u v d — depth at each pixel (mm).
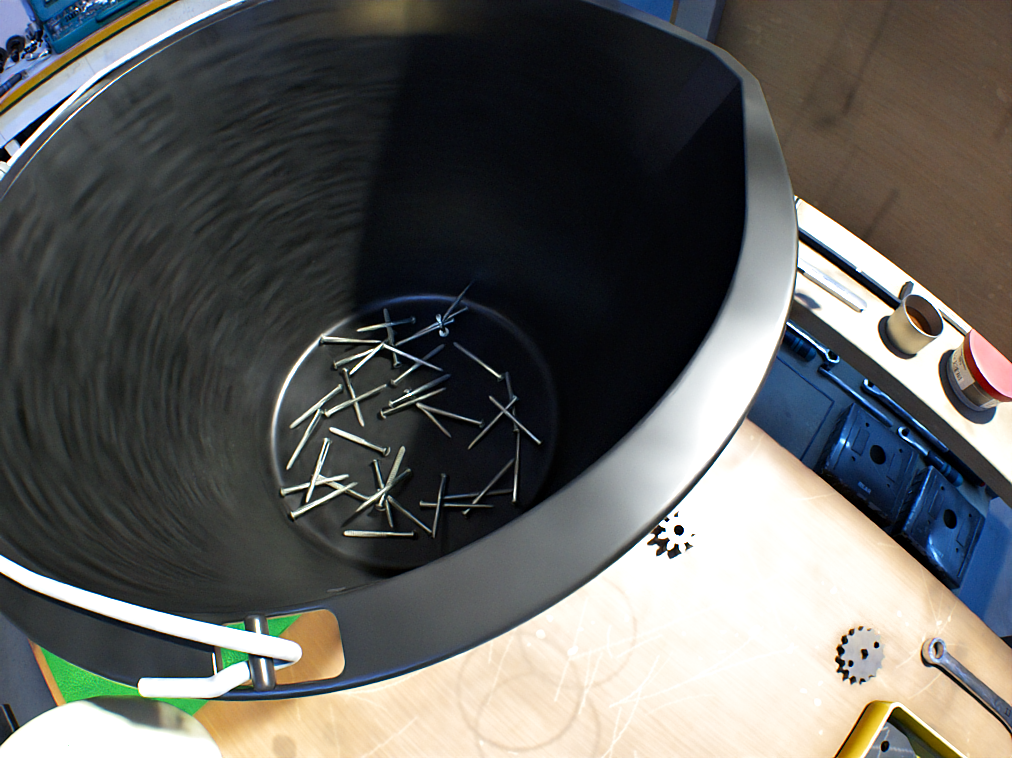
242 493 284
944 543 726
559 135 257
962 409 389
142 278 236
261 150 274
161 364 251
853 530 340
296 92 260
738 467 368
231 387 319
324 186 317
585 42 209
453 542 323
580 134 244
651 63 192
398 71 264
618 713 285
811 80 297
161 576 115
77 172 182
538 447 352
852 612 309
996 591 1064
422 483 343
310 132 283
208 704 277
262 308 339
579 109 235
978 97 211
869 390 921
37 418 142
